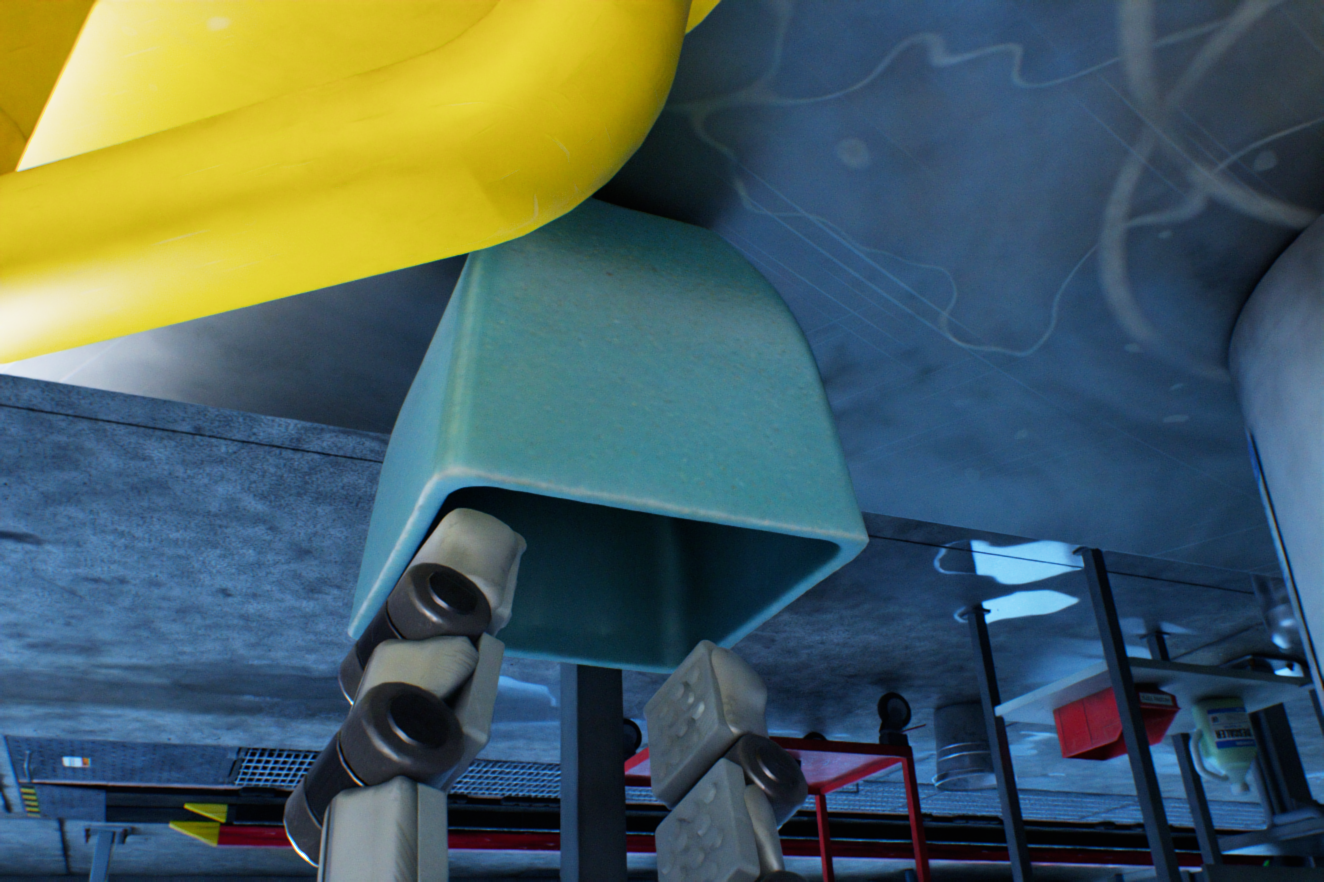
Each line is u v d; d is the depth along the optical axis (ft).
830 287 0.969
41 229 0.471
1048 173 0.856
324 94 0.443
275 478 7.410
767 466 0.720
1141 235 0.928
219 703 11.690
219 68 0.584
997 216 0.897
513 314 0.699
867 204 0.876
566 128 0.444
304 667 10.814
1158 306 1.019
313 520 7.992
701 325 0.766
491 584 0.508
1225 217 0.913
